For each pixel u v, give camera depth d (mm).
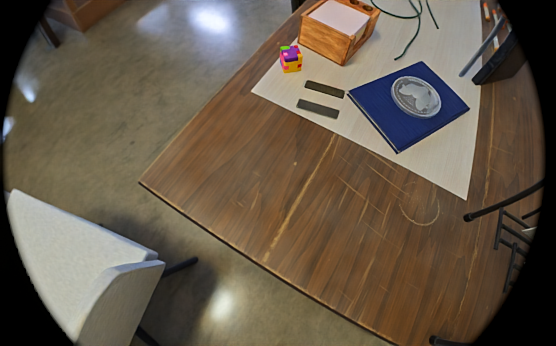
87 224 562
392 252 287
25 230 526
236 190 319
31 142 1223
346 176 333
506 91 430
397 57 444
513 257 190
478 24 541
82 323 313
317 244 291
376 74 426
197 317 886
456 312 252
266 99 393
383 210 312
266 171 333
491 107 405
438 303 259
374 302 261
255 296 931
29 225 534
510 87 437
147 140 1246
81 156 1191
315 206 312
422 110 371
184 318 882
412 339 241
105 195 1100
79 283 484
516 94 429
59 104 1352
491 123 387
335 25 401
